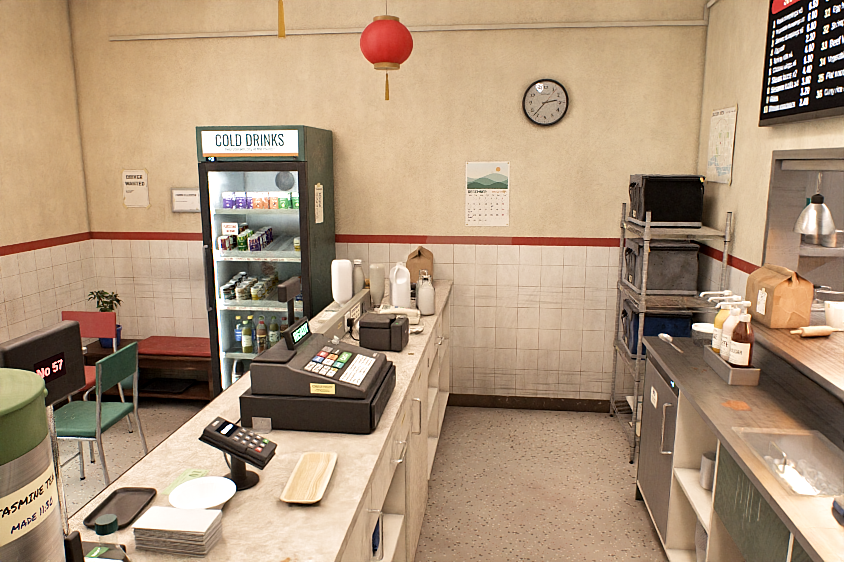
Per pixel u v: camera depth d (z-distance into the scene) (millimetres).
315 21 4183
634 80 4013
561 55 4037
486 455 3812
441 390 4551
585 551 2857
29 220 4055
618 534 2988
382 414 2034
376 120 4260
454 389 4563
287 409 1892
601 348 4374
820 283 3384
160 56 4354
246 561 1276
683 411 2554
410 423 2400
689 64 3955
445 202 4311
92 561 954
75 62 4436
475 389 4544
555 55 4042
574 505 3247
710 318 3746
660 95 4011
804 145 2611
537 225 4265
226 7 4235
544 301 4359
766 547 1688
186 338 4644
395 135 4264
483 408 4547
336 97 4263
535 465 3683
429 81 4169
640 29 3950
